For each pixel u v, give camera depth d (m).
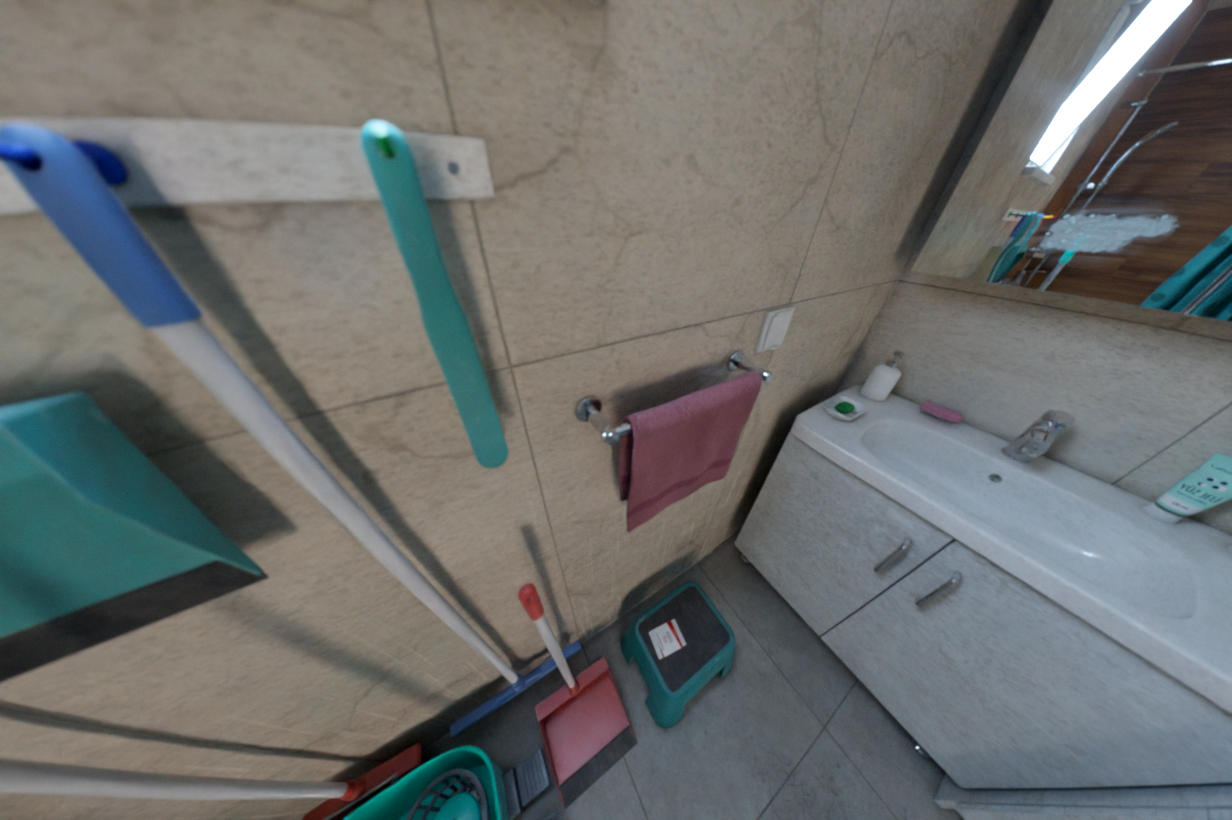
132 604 0.209
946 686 0.645
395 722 0.632
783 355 0.697
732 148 0.347
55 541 0.177
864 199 0.545
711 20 0.265
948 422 0.793
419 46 0.186
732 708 0.884
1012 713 0.548
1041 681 0.500
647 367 0.468
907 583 0.665
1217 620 0.382
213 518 0.257
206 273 0.186
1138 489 0.575
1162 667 0.371
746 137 0.349
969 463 0.710
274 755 0.471
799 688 0.922
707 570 1.244
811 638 1.037
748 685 0.930
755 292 0.516
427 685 0.620
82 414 0.162
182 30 0.137
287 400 0.245
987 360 0.724
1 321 0.147
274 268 0.202
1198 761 0.367
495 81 0.214
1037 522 0.624
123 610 0.208
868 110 0.431
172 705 0.324
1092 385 0.595
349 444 0.291
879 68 0.399
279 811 0.572
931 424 0.785
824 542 0.834
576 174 0.276
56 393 0.172
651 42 0.251
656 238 0.357
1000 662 0.547
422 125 0.206
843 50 0.355
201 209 0.171
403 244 0.174
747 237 0.437
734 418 0.528
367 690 0.516
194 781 0.347
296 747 0.492
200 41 0.142
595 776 0.766
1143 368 0.537
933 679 0.666
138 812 0.373
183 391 0.207
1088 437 0.617
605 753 0.800
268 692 0.395
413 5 0.175
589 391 0.429
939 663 0.646
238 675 0.354
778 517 0.963
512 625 0.682
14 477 0.135
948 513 0.550
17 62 0.116
